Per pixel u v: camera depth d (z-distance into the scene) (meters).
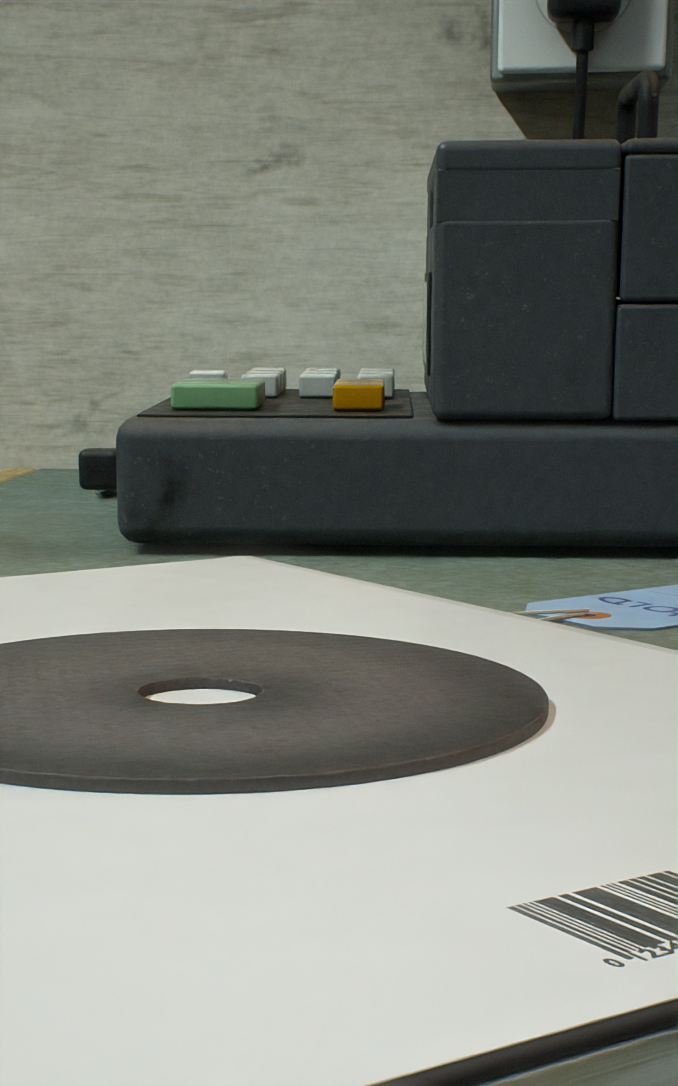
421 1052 0.179
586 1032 0.186
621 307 0.674
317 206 1.020
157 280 1.037
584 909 0.220
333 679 0.341
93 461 0.719
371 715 0.312
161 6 1.012
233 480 0.692
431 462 0.687
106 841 0.247
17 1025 0.185
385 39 1.001
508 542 0.694
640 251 0.670
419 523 0.692
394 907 0.221
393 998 0.192
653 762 0.290
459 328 0.678
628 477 0.685
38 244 1.042
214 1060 0.177
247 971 0.200
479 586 0.627
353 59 1.005
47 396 1.056
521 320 0.677
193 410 0.718
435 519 0.691
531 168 0.667
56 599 0.446
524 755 0.294
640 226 0.669
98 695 0.327
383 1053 0.178
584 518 0.688
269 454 0.690
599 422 0.686
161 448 0.691
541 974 0.199
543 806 0.265
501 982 0.197
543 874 0.234
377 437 0.687
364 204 1.017
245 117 1.017
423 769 0.282
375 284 1.023
